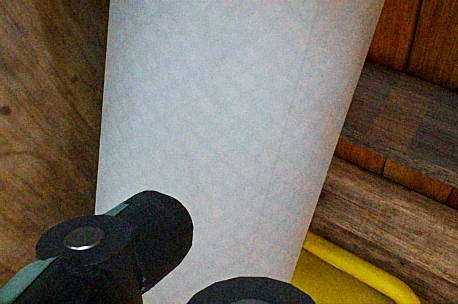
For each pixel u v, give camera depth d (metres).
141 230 0.138
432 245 1.161
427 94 0.881
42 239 0.131
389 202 1.225
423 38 0.824
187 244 0.149
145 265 0.135
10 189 0.255
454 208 1.195
